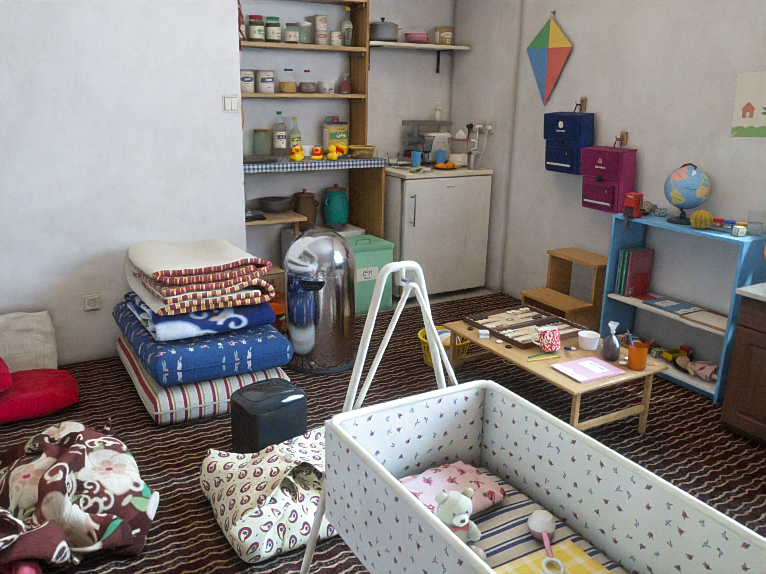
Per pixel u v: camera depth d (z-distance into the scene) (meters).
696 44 3.180
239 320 2.803
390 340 3.724
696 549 1.244
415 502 1.220
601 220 3.808
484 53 4.438
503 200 4.457
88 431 2.350
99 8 3.010
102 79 3.088
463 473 1.629
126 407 2.897
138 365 2.984
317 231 3.220
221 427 2.743
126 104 3.166
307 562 1.691
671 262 3.432
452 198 4.308
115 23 3.057
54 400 2.759
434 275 4.393
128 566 1.943
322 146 4.421
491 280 4.667
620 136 3.609
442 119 4.830
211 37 3.279
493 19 4.322
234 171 3.504
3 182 2.996
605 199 3.565
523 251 4.405
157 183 3.327
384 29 4.206
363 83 4.245
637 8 3.434
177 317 2.739
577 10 3.772
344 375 3.260
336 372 3.283
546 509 1.597
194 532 2.096
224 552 2.009
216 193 3.487
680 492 1.267
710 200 3.216
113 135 3.172
